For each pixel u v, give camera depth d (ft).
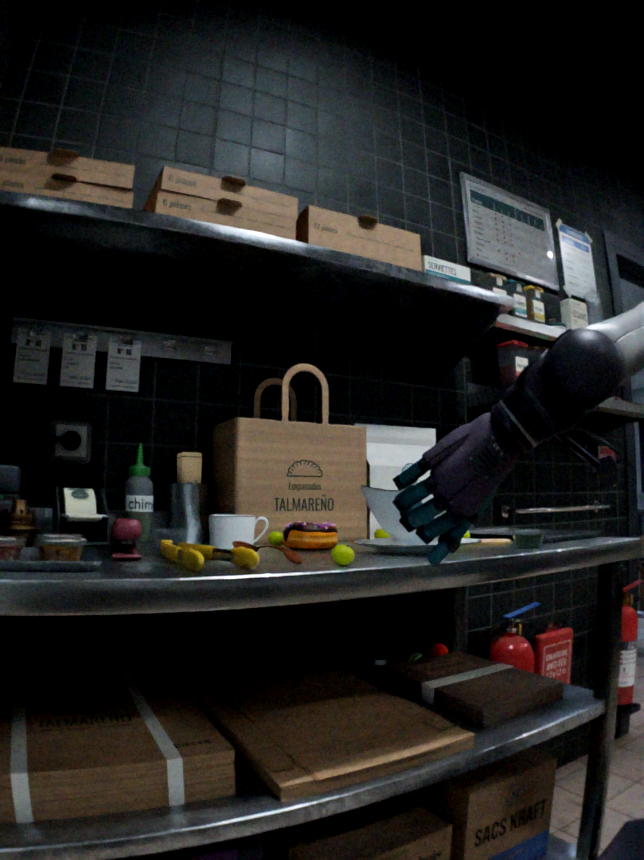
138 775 2.114
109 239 3.263
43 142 3.732
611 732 3.263
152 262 3.644
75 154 2.991
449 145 5.751
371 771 2.472
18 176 2.840
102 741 2.306
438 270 4.328
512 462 1.757
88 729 2.424
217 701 3.352
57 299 3.712
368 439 4.388
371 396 4.856
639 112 7.918
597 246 6.906
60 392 3.667
